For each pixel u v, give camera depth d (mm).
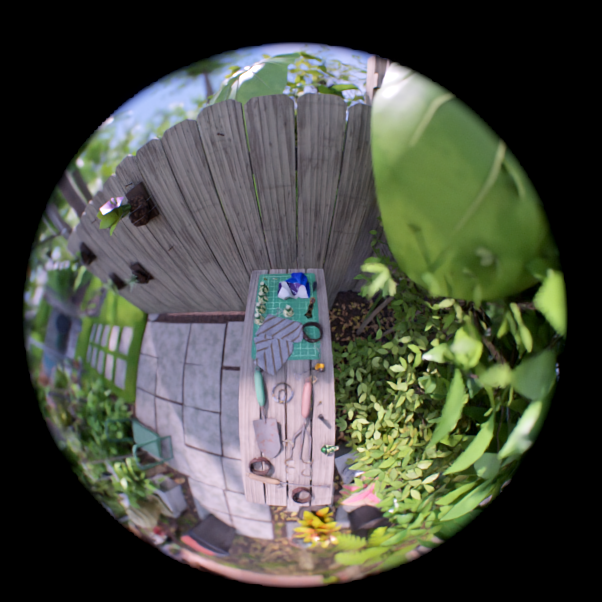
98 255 414
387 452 400
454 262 181
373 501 337
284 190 431
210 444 886
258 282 636
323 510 463
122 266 604
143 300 1068
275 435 395
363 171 335
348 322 1329
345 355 686
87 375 808
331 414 432
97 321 1303
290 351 515
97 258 429
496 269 96
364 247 910
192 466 751
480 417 161
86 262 330
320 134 234
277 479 321
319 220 554
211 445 882
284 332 537
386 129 96
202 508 487
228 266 800
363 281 1271
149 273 743
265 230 600
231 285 980
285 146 277
